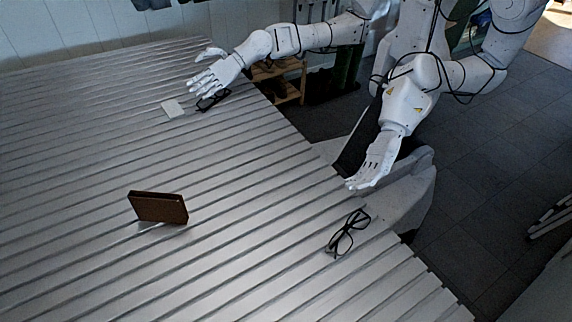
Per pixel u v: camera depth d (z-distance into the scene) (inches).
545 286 44.62
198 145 33.94
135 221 27.33
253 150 33.81
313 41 40.26
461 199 69.77
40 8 54.54
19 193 28.39
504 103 97.62
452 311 23.46
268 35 37.27
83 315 22.00
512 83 106.51
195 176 30.87
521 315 40.63
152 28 67.16
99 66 44.15
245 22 78.49
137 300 22.47
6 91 39.07
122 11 61.98
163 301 22.52
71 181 29.84
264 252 25.60
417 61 27.52
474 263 59.03
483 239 62.80
